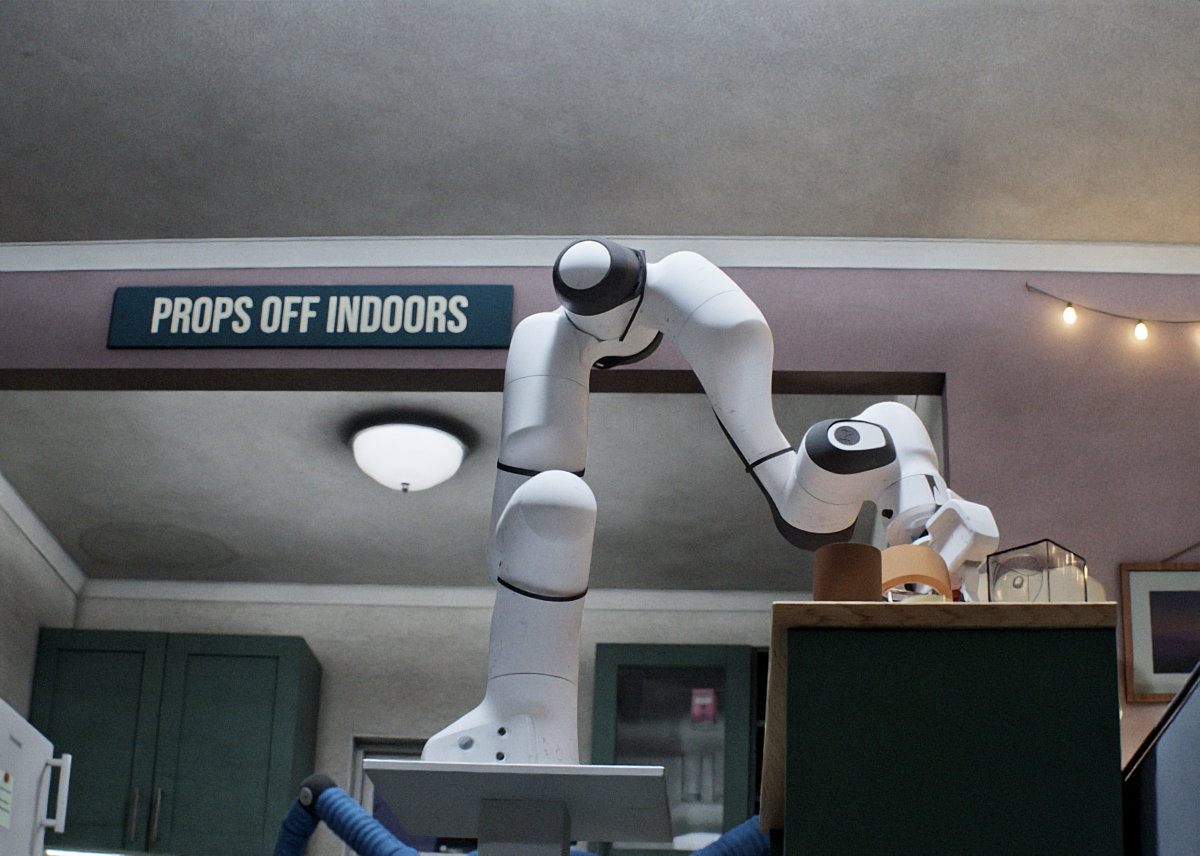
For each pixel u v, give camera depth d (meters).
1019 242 4.369
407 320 4.432
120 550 6.431
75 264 4.567
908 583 2.196
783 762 2.431
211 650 6.263
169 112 4.036
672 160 4.145
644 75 3.863
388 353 4.423
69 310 4.530
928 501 2.345
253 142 4.136
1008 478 4.199
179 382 4.517
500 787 2.280
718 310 2.494
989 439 4.238
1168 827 1.764
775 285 4.422
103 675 6.261
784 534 2.464
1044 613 1.937
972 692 1.921
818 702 1.930
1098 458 4.202
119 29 3.763
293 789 6.112
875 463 2.373
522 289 4.463
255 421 5.443
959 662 1.935
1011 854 1.853
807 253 4.425
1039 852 1.852
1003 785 1.881
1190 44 3.645
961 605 1.948
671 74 3.856
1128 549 4.114
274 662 6.241
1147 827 1.852
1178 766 1.743
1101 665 1.921
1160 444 4.204
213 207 4.389
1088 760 1.884
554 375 2.543
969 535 2.253
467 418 5.368
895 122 3.969
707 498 5.809
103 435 5.575
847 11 3.634
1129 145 3.987
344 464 5.691
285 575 6.568
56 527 6.268
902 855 1.862
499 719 2.357
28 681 6.220
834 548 2.053
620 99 3.944
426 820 2.455
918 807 1.880
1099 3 3.552
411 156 4.170
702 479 5.683
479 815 2.326
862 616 1.951
